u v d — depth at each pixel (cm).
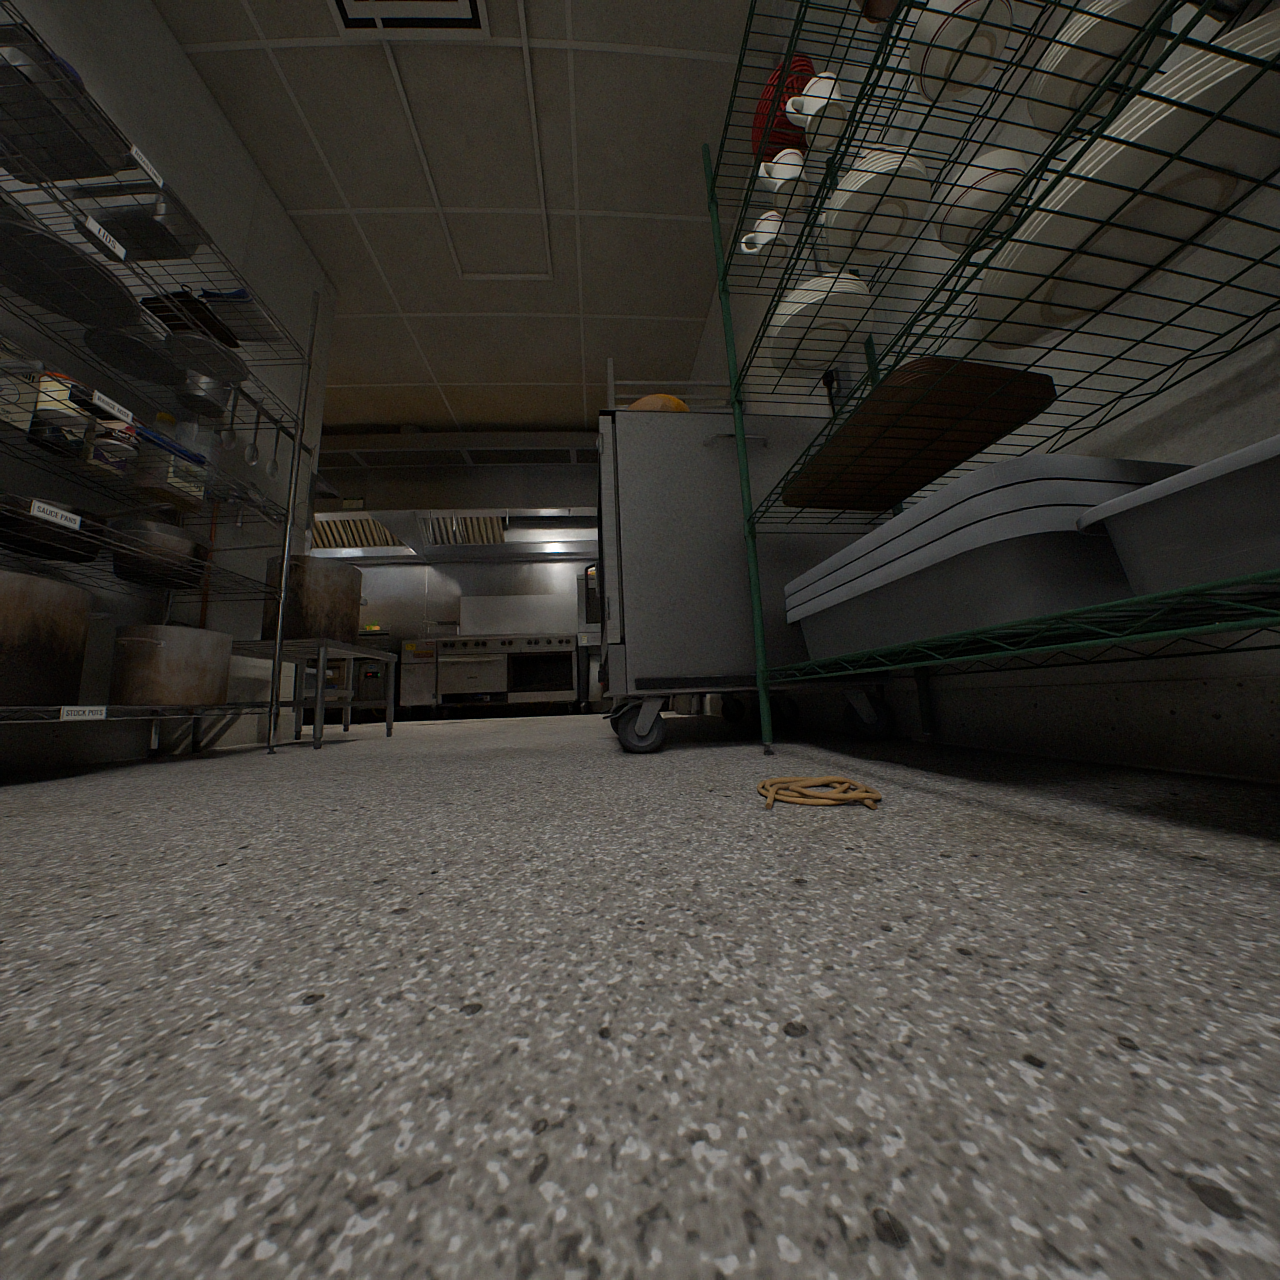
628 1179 10.7
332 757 116.1
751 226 186.4
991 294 40.2
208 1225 9.4
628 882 30.1
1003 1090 12.2
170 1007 17.5
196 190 142.7
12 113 74.5
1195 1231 7.9
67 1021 16.2
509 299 248.2
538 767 86.4
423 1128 12.3
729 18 134.0
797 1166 10.7
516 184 187.8
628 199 196.2
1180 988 15.3
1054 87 45.5
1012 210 60.3
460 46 139.8
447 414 349.6
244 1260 8.7
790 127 95.4
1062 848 30.7
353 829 45.5
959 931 21.3
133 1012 17.0
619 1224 9.6
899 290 99.4
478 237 211.2
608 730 185.6
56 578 105.6
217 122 148.9
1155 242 33.7
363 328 261.7
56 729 104.0
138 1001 17.8
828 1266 8.4
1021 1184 9.5
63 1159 10.7
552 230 209.6
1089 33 40.2
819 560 105.9
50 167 84.8
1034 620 32.6
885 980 18.1
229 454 163.3
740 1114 12.4
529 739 154.5
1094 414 60.1
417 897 28.7
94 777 86.6
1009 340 47.8
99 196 92.1
